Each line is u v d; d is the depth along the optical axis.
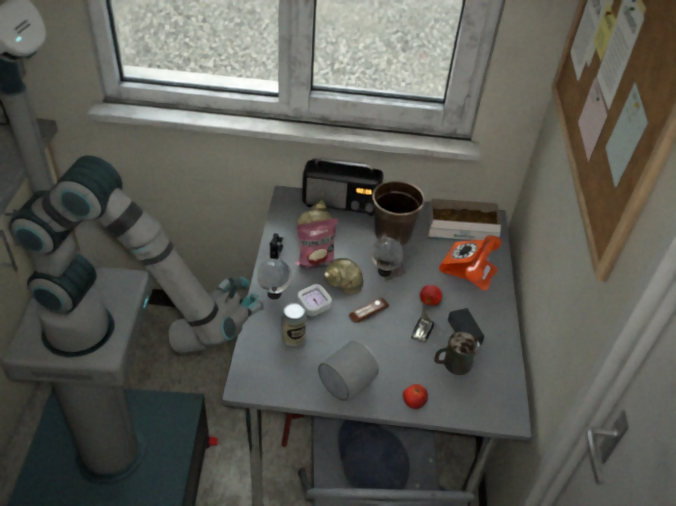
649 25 1.342
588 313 1.546
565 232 1.783
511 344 1.974
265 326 1.972
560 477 1.714
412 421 1.779
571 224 1.741
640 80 1.356
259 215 2.541
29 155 1.550
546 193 2.006
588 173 1.604
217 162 2.388
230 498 2.375
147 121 2.214
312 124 2.235
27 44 1.344
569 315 1.676
